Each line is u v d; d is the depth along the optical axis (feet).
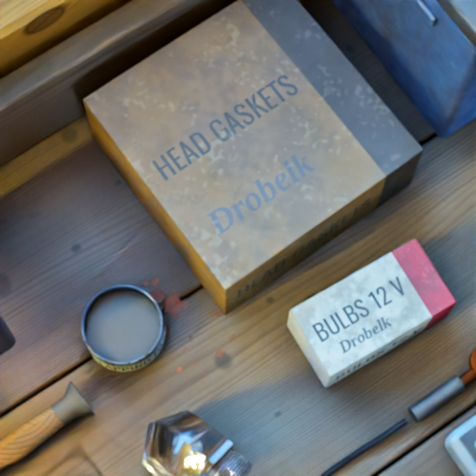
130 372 3.130
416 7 2.932
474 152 3.324
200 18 3.268
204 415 3.096
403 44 3.177
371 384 3.122
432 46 3.022
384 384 3.122
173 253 3.230
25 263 3.220
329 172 3.039
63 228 3.250
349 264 3.222
